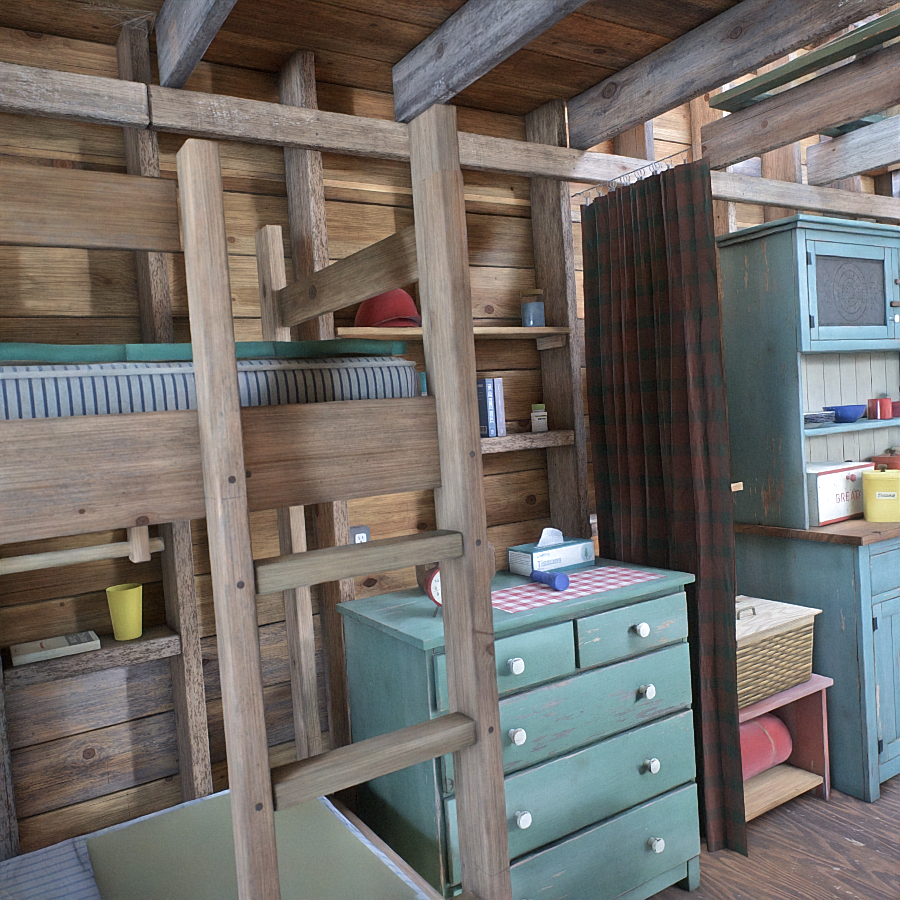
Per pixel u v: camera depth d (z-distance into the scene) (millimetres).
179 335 1974
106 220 945
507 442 2328
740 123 2616
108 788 1891
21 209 897
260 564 992
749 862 2233
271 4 1759
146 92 1748
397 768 1091
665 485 2211
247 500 973
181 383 1043
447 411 1159
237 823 1002
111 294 1890
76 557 988
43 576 1815
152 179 972
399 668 1791
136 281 1920
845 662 2533
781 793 2449
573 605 1864
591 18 1927
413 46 2008
